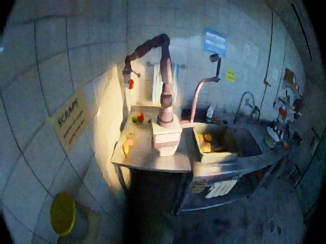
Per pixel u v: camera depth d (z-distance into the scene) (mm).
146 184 1496
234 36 699
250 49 705
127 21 749
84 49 341
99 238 417
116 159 704
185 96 1077
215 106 1097
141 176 1591
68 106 294
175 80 923
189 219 1108
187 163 707
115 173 791
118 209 798
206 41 788
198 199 1112
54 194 186
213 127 881
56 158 226
